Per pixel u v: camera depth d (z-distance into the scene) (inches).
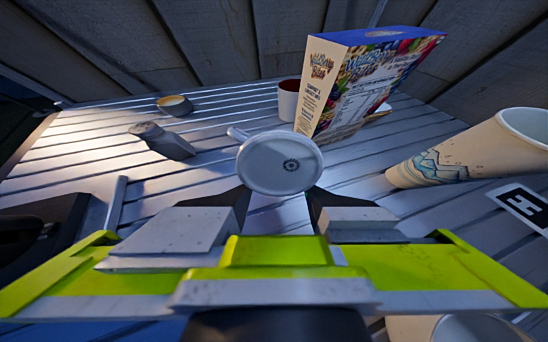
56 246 6.11
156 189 8.98
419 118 13.89
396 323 4.56
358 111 8.01
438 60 13.40
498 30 10.13
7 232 6.39
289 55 17.49
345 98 6.23
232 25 13.29
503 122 4.33
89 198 7.95
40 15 9.76
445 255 2.18
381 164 10.34
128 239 2.00
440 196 8.82
